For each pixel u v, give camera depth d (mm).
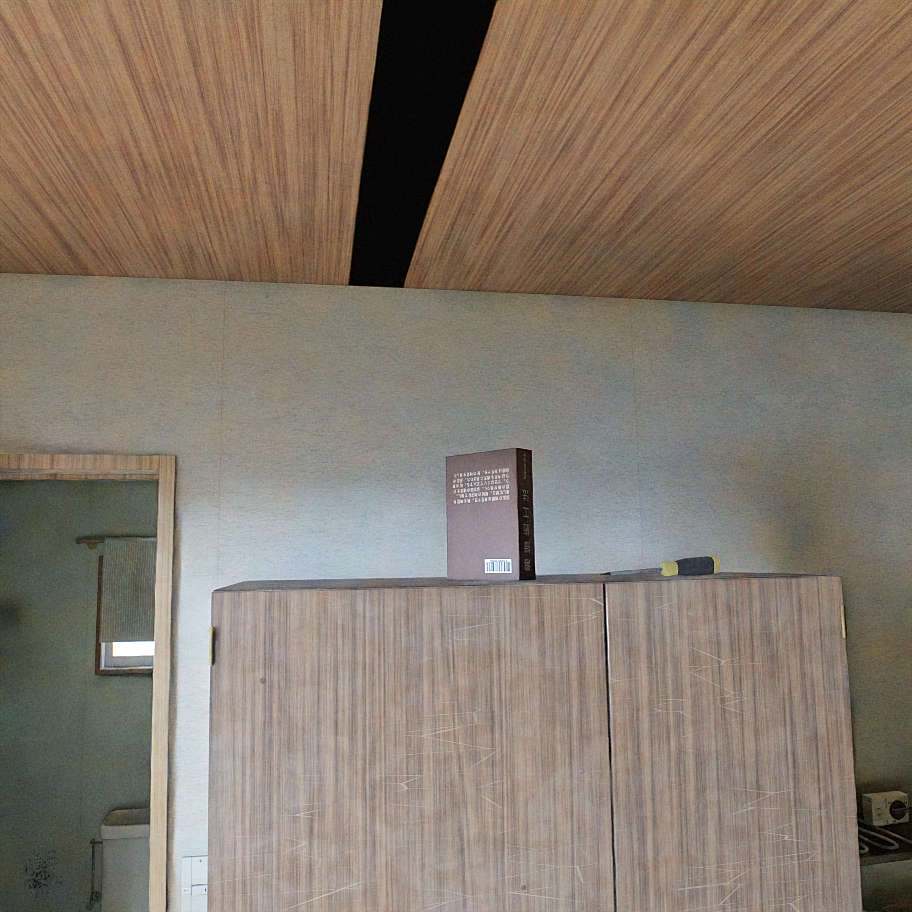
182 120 1040
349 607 1075
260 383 1632
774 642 1180
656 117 1055
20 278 1574
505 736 1088
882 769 1759
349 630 1071
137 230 1386
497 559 1302
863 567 1822
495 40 891
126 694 3301
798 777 1156
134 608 3284
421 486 1661
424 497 1659
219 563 1566
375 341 1688
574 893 1074
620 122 1067
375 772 1050
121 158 1134
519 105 1023
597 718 1115
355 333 1683
